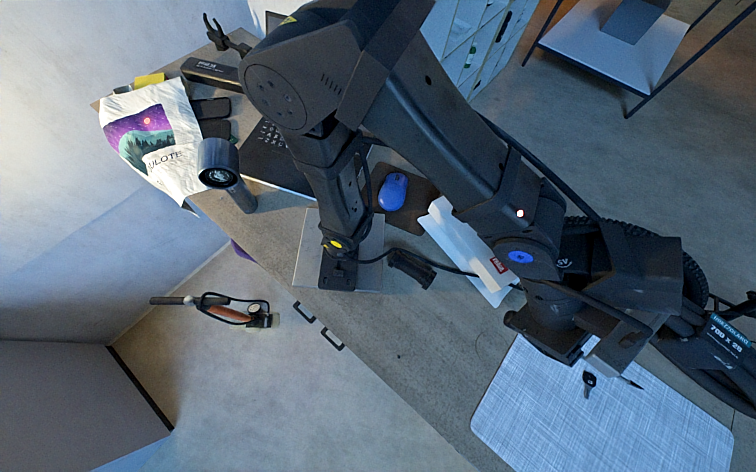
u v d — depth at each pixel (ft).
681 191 6.445
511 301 1.797
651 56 7.446
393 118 0.587
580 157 6.753
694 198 6.374
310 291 1.763
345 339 1.650
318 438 4.103
